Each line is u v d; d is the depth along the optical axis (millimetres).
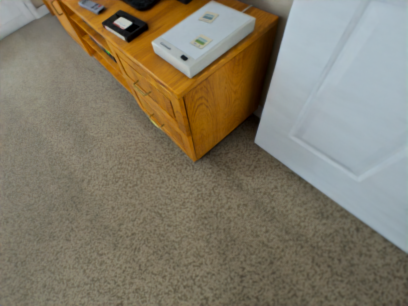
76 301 981
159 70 742
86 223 1153
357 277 826
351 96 587
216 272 923
